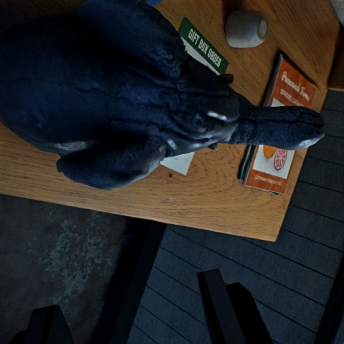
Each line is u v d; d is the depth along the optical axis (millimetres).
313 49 878
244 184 768
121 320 1722
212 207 722
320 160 1315
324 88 985
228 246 1466
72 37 306
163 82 274
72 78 293
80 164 281
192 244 1575
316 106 976
